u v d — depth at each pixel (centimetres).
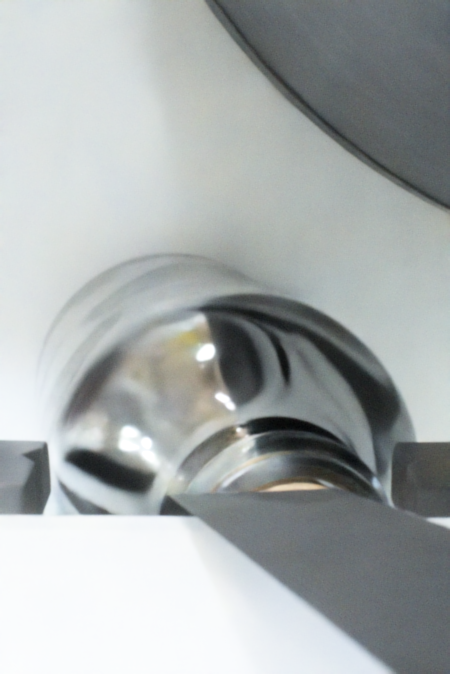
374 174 20.0
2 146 19.0
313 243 20.0
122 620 6.2
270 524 6.3
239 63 19.4
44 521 7.7
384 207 20.1
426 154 16.6
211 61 19.3
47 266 19.3
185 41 19.2
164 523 7.6
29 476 11.5
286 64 18.0
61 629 6.1
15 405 19.5
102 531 7.4
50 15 18.9
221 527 6.3
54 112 19.0
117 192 19.4
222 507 7.2
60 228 19.3
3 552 7.1
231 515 6.8
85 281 19.4
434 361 20.6
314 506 7.1
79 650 5.9
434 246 20.3
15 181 19.1
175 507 8.3
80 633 6.1
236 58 19.4
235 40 19.1
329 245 20.0
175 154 19.4
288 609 6.4
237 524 6.4
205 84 19.4
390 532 5.9
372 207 20.1
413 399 20.6
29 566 6.9
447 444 12.5
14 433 19.5
